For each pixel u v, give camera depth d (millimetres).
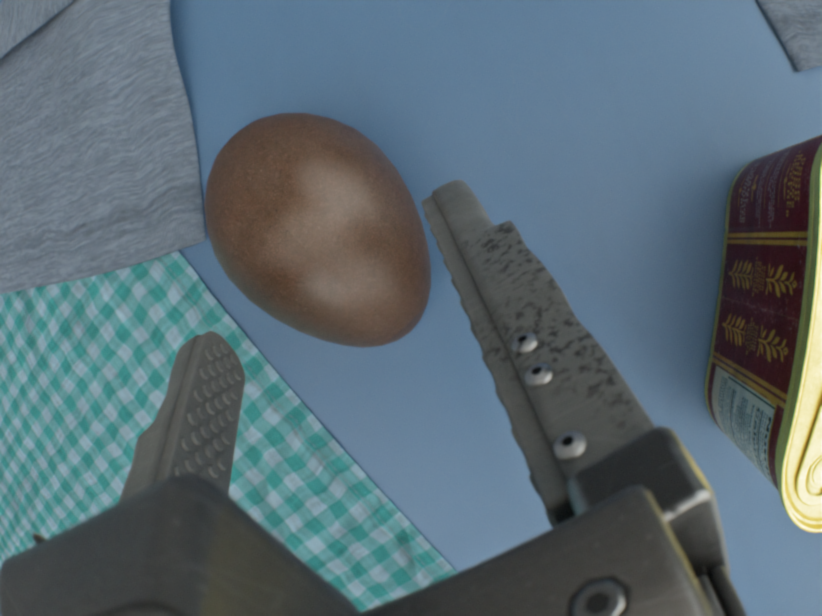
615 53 192
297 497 227
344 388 221
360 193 162
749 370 152
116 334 237
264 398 226
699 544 54
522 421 73
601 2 191
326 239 159
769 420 132
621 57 192
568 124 198
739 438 157
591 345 76
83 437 245
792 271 128
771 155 159
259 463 229
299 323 174
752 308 156
